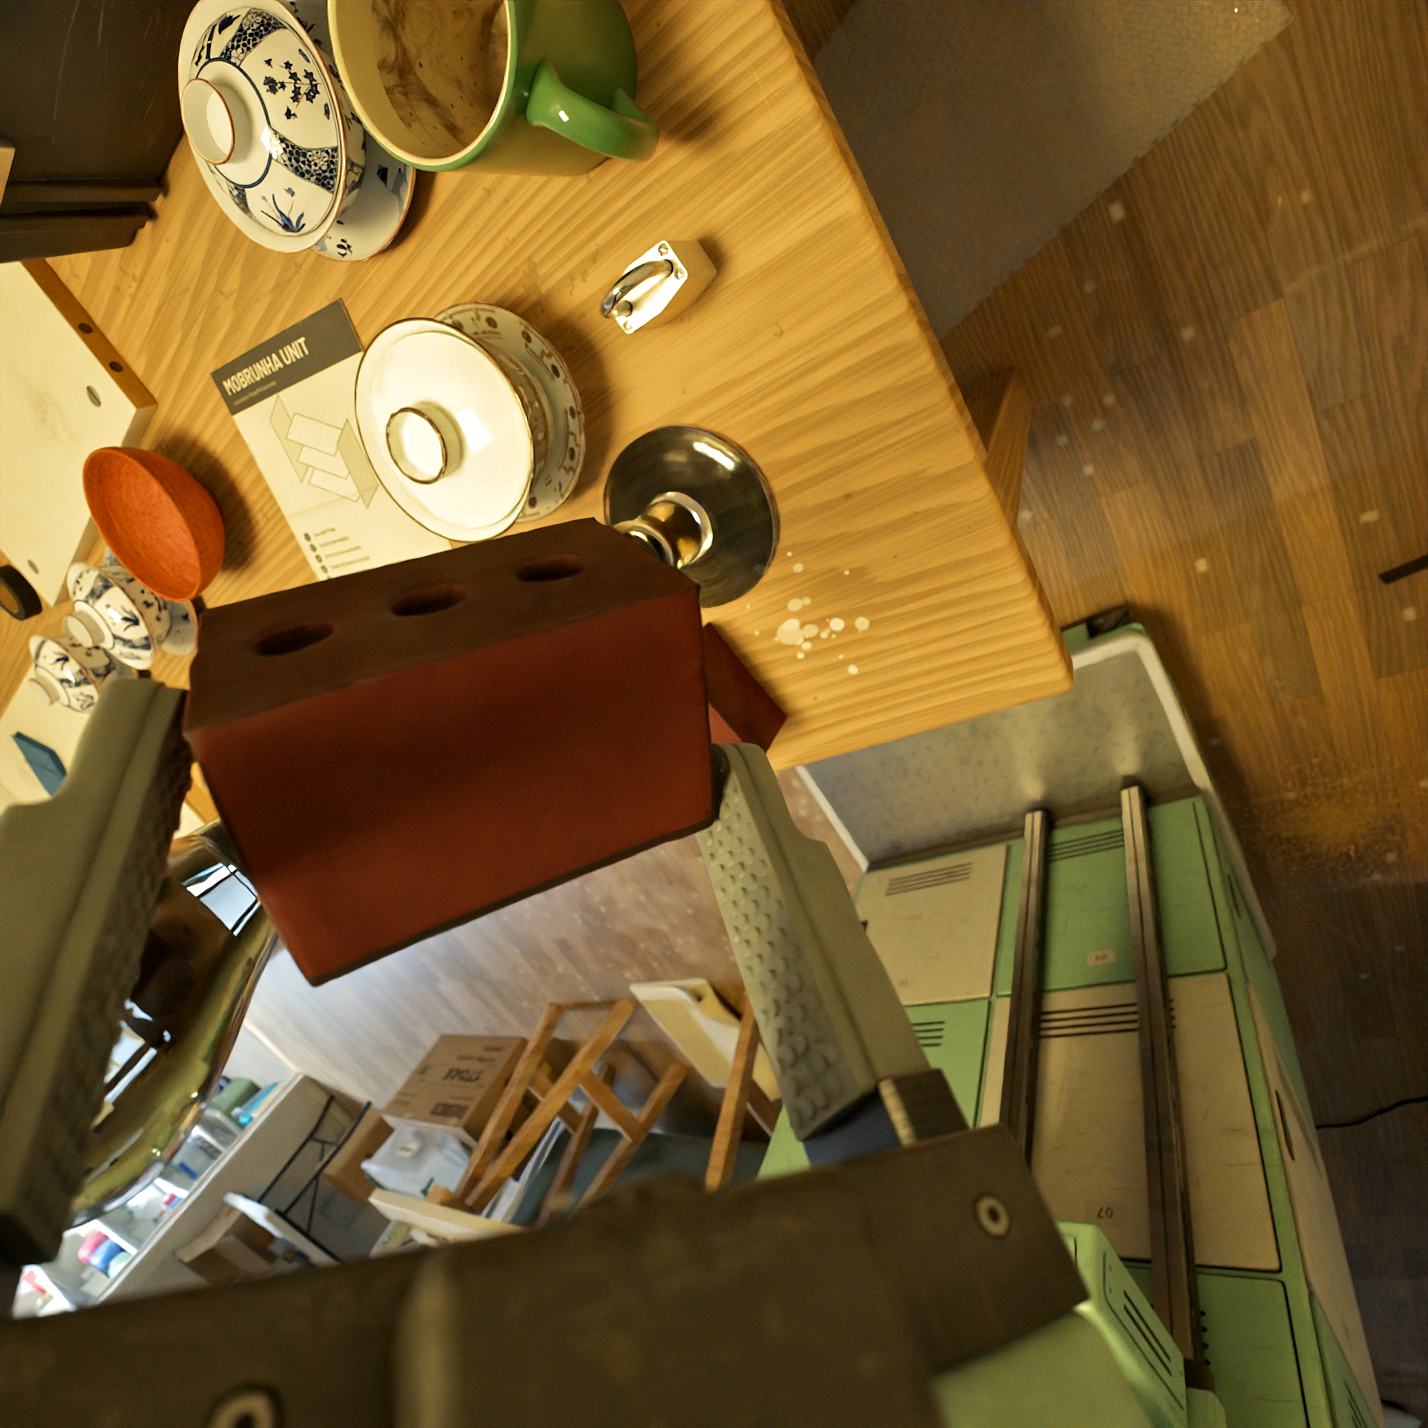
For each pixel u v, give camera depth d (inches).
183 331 18.12
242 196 12.45
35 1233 2.40
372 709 3.82
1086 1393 2.56
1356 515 34.17
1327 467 33.62
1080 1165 25.74
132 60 12.52
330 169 12.09
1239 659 40.10
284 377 17.57
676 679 4.71
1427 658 36.19
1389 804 40.97
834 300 12.23
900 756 45.17
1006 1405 2.43
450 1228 65.82
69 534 24.28
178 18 12.32
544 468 14.66
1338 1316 22.09
